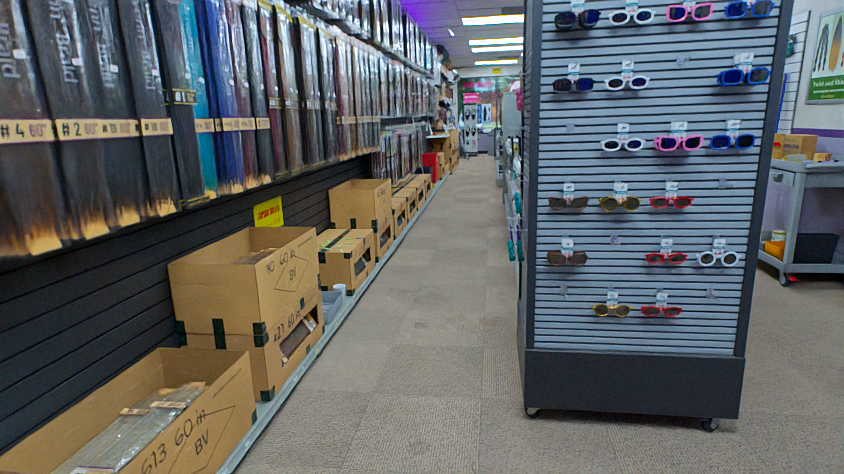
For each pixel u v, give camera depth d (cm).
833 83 364.3
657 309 177.8
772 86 158.6
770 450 182.4
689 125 165.7
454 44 1045.0
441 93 1071.0
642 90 165.7
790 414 203.1
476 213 633.1
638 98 166.4
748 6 152.8
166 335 198.0
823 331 275.6
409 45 649.4
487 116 1570.4
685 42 160.5
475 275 388.7
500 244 478.7
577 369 190.4
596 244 180.1
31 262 140.7
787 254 333.7
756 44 157.5
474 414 208.7
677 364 184.5
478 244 481.4
